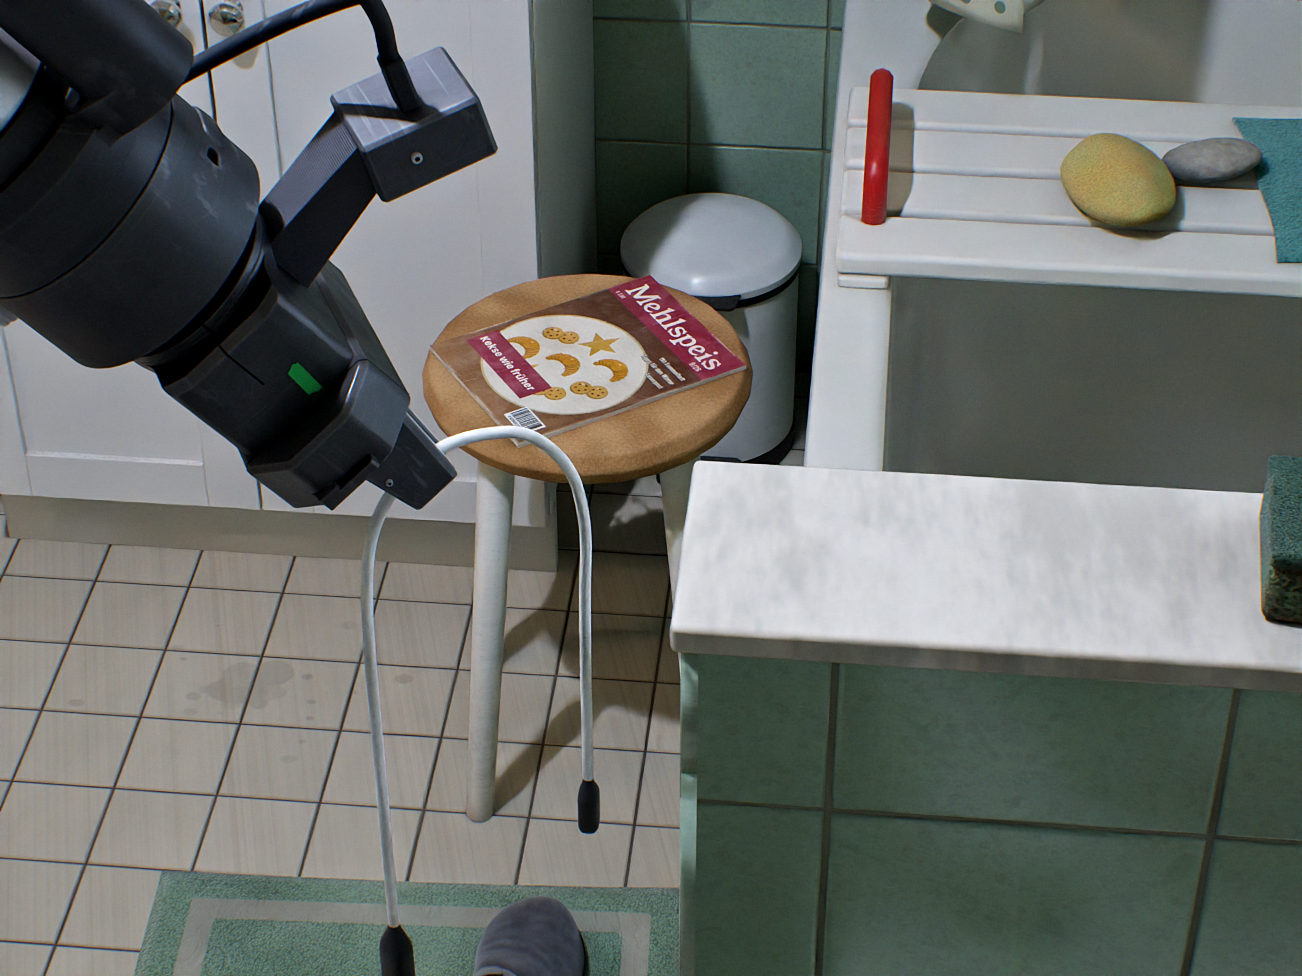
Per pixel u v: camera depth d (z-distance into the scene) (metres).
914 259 2.221
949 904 1.077
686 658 1.008
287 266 0.859
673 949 2.384
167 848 2.495
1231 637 0.988
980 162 2.342
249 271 0.841
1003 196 2.296
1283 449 2.750
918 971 1.104
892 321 2.233
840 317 2.208
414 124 0.836
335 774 2.574
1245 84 2.715
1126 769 1.020
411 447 0.917
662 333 2.360
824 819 1.057
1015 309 2.821
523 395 2.285
